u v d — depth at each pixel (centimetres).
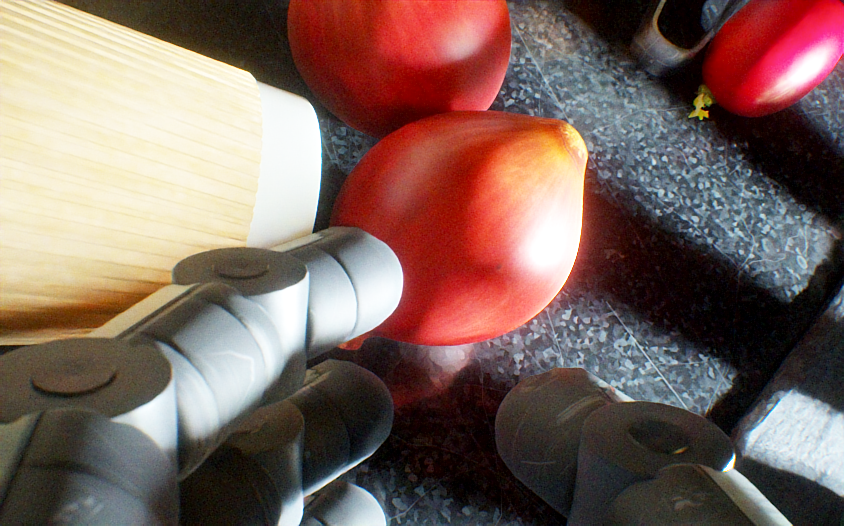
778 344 35.4
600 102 37.8
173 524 10.5
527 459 17.6
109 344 12.4
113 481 9.9
